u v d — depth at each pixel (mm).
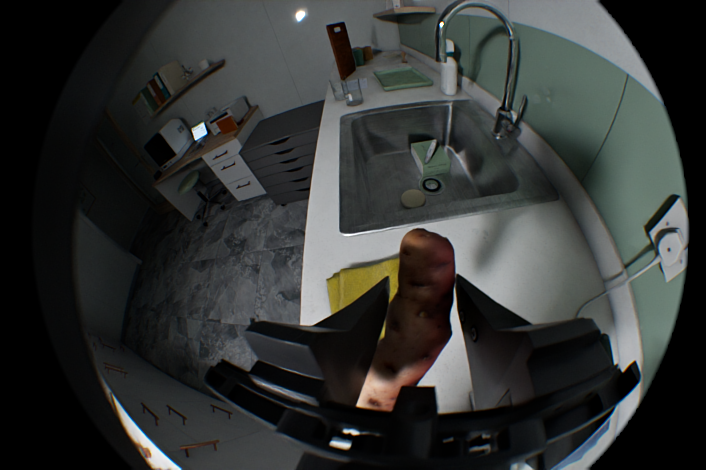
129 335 1296
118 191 2097
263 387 55
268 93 1554
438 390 209
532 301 235
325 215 411
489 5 173
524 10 171
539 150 355
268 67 1339
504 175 415
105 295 1165
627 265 134
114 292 1343
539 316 219
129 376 466
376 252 344
